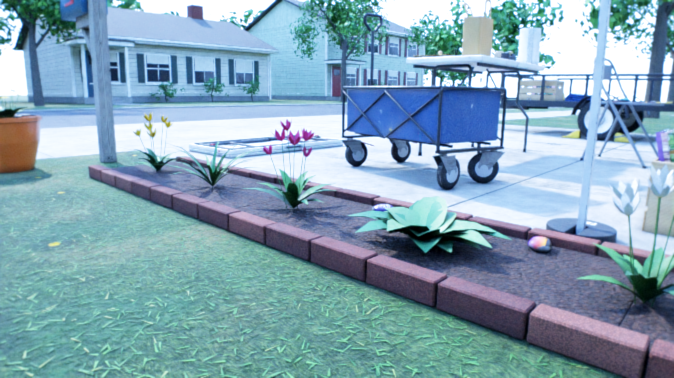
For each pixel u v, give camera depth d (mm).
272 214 1639
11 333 858
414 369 775
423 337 878
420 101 2260
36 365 758
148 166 2665
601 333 769
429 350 833
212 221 1614
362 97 2685
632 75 4822
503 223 1457
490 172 2411
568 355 806
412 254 1244
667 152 1580
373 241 1351
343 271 1184
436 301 1009
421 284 1015
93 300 1012
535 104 5603
